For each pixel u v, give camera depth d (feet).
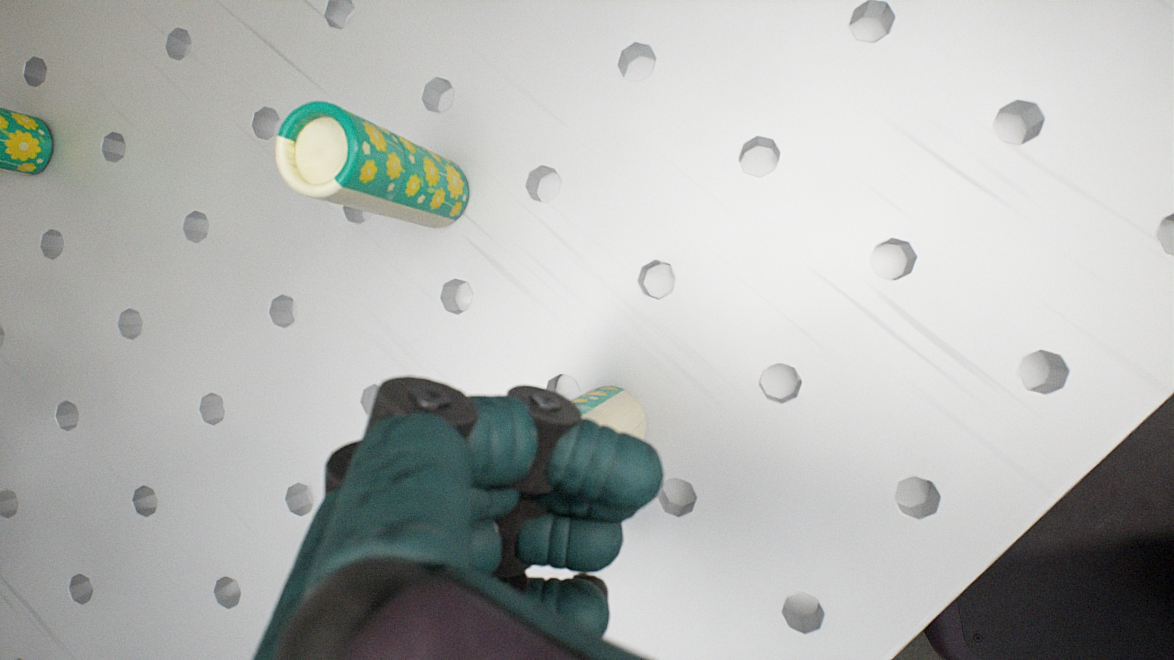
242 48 0.819
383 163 0.577
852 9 0.646
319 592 0.171
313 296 0.800
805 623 0.685
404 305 0.771
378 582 0.173
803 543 0.665
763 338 0.671
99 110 0.875
